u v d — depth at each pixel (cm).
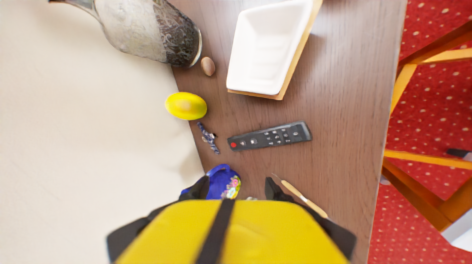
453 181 46.6
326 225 8.6
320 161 19.4
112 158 22.6
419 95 44.1
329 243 5.7
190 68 27.4
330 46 14.5
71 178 18.8
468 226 12.9
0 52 14.7
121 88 23.8
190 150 36.5
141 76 26.5
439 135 44.8
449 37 21.2
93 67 20.8
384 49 12.5
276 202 8.5
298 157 21.1
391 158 53.6
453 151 41.7
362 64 13.6
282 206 8.1
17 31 15.5
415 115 46.1
